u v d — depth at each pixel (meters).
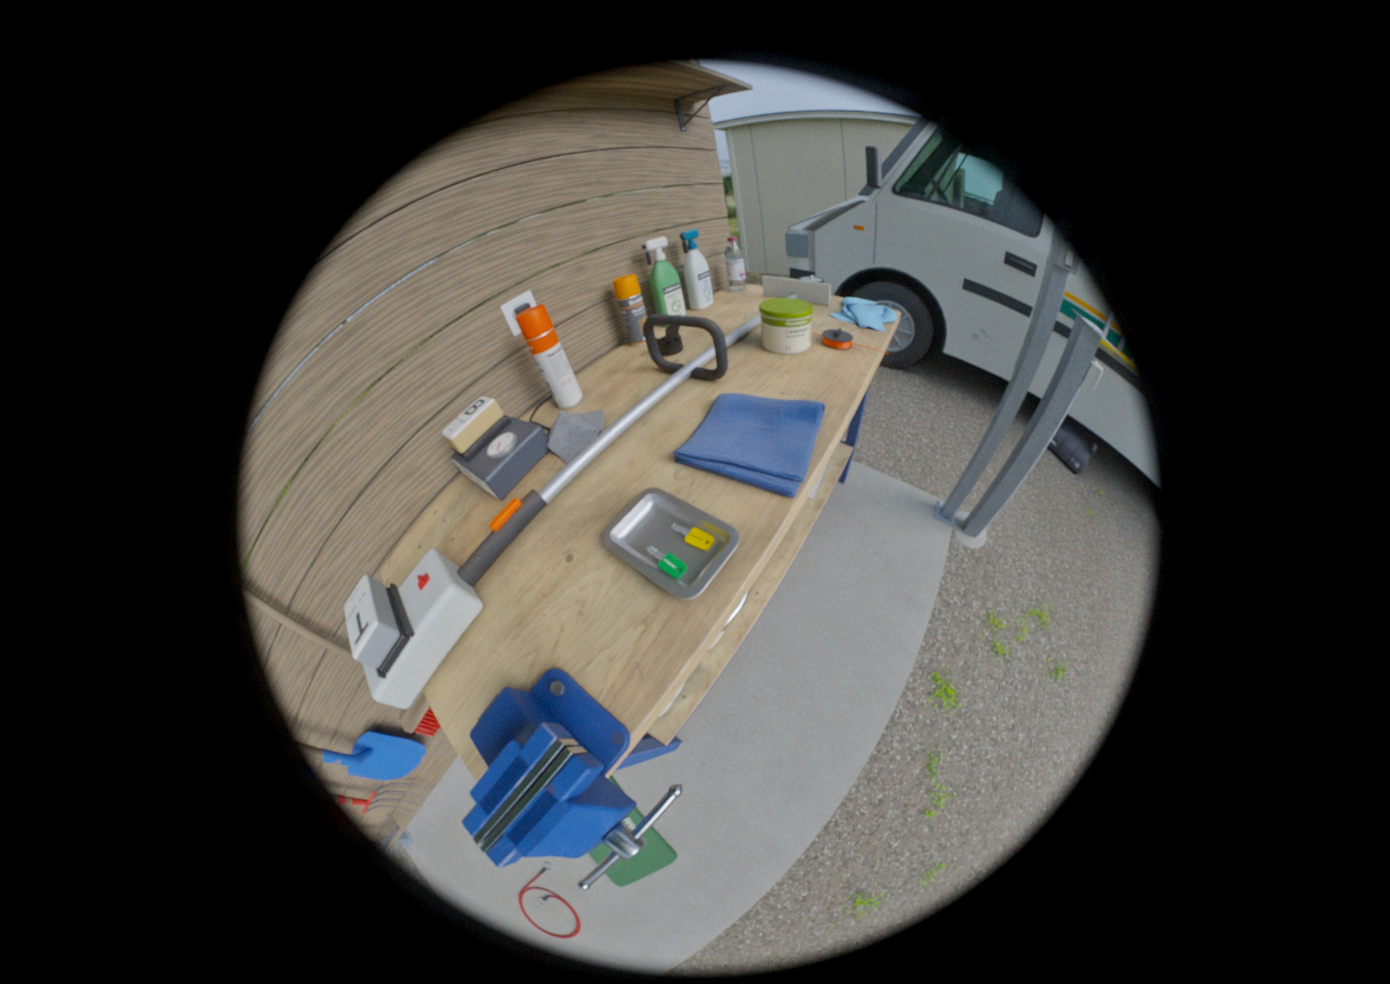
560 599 0.389
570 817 0.150
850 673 0.989
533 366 0.660
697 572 0.381
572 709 0.292
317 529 0.338
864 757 0.803
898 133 1.269
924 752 0.753
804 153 2.119
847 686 0.965
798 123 1.743
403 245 0.269
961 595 1.051
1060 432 1.250
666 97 0.370
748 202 3.129
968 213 0.806
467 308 0.457
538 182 0.386
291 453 0.251
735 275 0.946
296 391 0.224
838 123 1.523
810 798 0.757
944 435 1.571
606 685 0.318
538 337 0.514
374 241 0.215
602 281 0.681
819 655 1.051
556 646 0.351
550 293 0.591
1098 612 0.742
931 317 1.562
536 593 0.399
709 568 0.363
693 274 0.806
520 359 0.622
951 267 1.155
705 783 0.846
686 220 0.755
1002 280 0.974
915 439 1.582
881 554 1.231
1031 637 0.846
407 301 0.345
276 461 0.223
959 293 1.247
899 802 0.669
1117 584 0.750
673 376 0.612
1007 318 1.121
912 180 1.487
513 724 0.232
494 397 0.613
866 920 0.381
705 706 1.011
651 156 0.517
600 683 0.320
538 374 0.681
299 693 0.282
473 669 0.341
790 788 0.793
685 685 0.846
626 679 0.320
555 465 0.547
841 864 0.576
